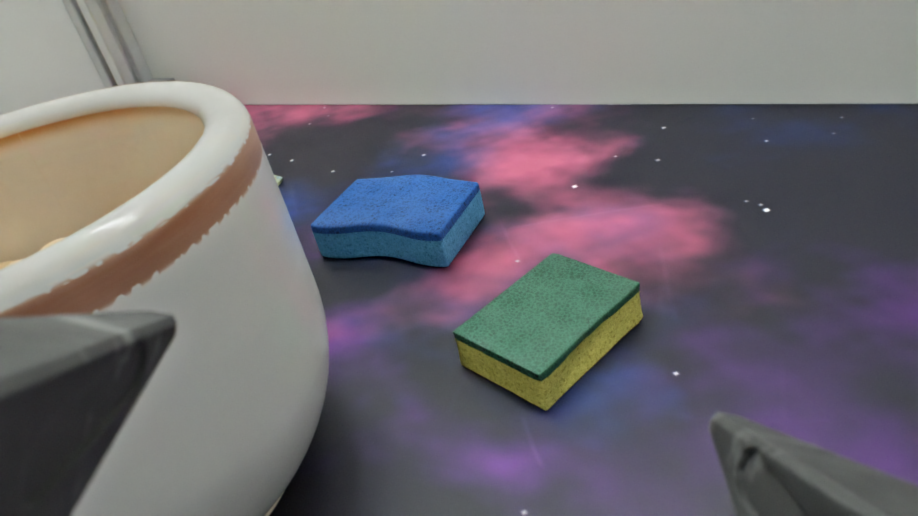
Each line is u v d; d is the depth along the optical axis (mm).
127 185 343
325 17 680
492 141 583
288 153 654
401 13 638
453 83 656
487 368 345
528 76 616
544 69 605
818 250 381
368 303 426
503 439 316
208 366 222
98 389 74
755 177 454
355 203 480
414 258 448
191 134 313
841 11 478
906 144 450
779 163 462
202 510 235
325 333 297
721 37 524
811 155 463
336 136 665
